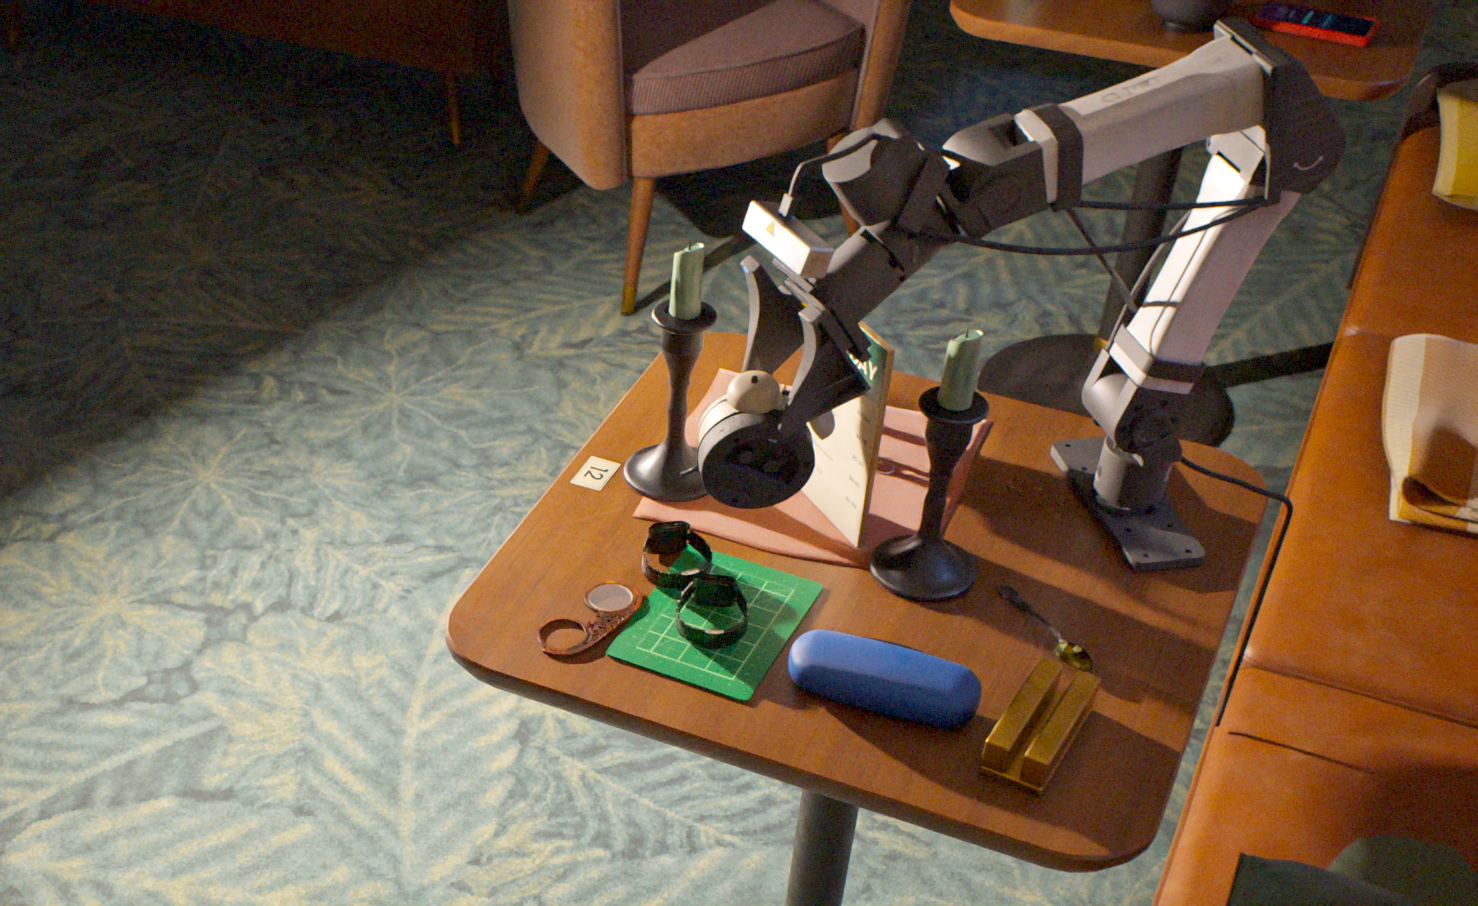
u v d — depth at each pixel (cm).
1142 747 153.2
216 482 312.4
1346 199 379.7
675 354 172.3
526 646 164.3
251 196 389.6
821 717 156.7
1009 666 161.1
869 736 154.8
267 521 303.9
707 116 335.3
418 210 383.6
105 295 359.8
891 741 154.3
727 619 166.2
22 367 340.8
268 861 247.1
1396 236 276.8
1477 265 269.3
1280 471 309.1
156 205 387.4
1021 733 150.1
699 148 339.0
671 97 331.0
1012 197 149.2
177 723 267.7
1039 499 179.2
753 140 342.0
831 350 153.2
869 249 152.1
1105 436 185.0
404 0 387.2
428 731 265.5
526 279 361.5
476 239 373.8
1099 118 148.4
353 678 274.4
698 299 169.6
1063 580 169.8
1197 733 262.2
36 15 464.6
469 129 411.6
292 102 423.7
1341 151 151.4
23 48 449.4
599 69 322.7
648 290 357.4
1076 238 369.6
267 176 396.3
